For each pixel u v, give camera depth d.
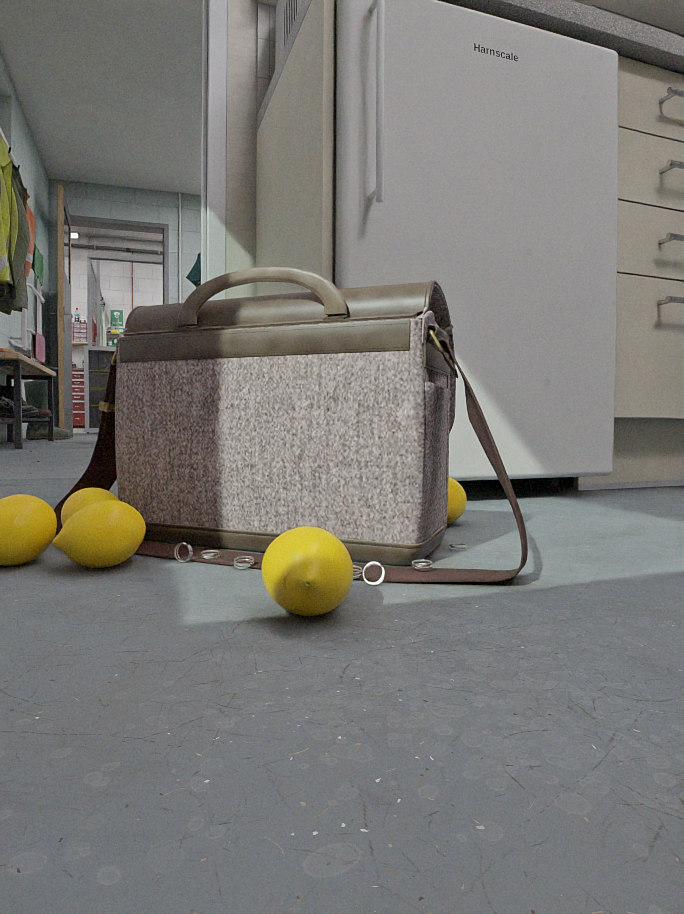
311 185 0.992
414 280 0.950
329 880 0.177
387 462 0.561
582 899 0.168
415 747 0.253
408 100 0.931
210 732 0.264
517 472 1.033
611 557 0.609
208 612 0.431
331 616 0.425
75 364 9.181
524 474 1.040
